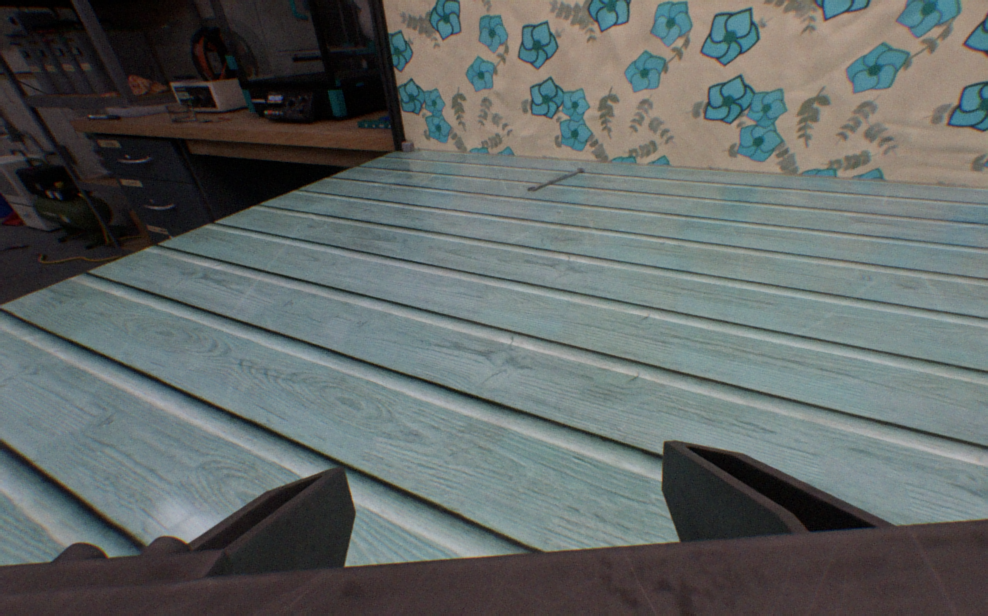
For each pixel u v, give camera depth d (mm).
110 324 358
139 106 1448
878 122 540
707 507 73
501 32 674
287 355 311
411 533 195
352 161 1082
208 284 412
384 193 631
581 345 305
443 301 365
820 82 543
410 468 224
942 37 478
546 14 633
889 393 253
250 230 528
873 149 557
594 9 604
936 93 504
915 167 549
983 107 494
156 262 461
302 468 228
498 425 246
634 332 316
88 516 210
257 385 285
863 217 475
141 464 235
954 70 488
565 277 391
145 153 1378
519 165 730
